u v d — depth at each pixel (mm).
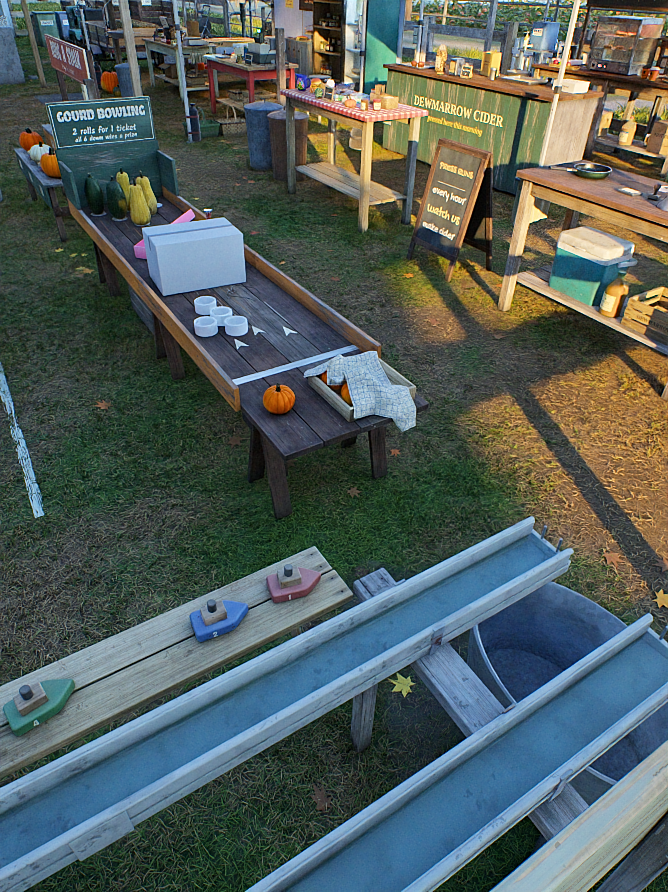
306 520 2412
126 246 3470
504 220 5428
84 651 1149
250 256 3267
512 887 284
